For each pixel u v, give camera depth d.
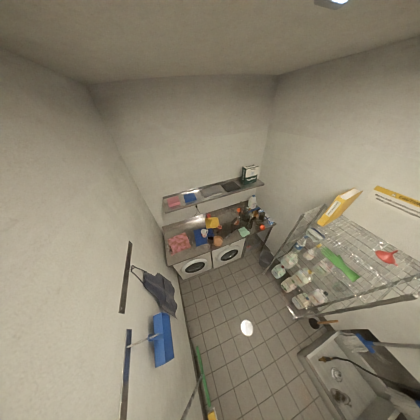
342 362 1.229
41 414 0.214
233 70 0.950
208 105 1.166
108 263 0.582
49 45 0.365
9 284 0.239
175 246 1.715
